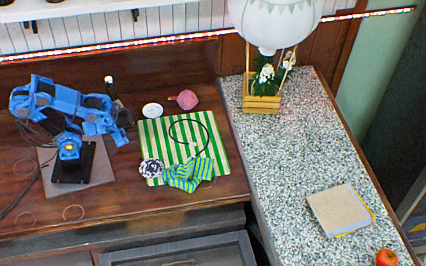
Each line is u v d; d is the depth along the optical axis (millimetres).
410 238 2346
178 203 1560
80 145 1537
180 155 1677
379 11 1782
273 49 1590
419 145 1931
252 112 1787
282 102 1826
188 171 1593
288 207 1543
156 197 1575
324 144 1700
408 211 2090
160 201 1565
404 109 1997
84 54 1669
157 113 1787
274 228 1497
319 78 1904
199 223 1694
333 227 1473
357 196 1552
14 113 1397
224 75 1913
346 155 1670
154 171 1597
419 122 1908
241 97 1843
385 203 1550
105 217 1531
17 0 1395
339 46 1903
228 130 1749
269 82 1646
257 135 1727
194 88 1881
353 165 1644
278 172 1627
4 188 1599
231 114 1789
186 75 1849
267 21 1375
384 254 1381
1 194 1584
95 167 1637
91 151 1668
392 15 1826
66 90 1406
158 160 1625
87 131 1465
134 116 1792
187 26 1692
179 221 1699
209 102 1834
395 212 2191
